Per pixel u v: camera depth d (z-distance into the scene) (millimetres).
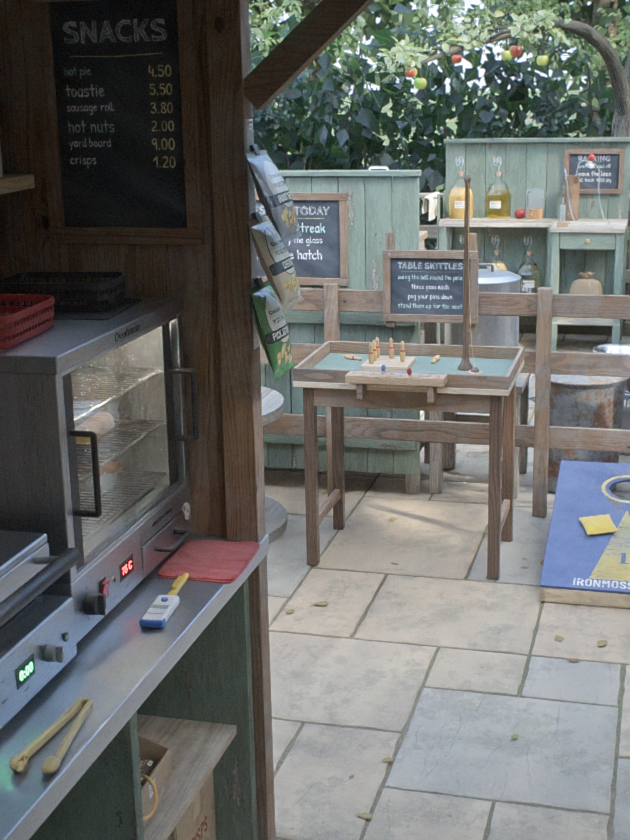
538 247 9097
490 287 5618
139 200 2585
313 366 5047
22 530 2171
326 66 11231
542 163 8944
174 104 2516
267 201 2476
